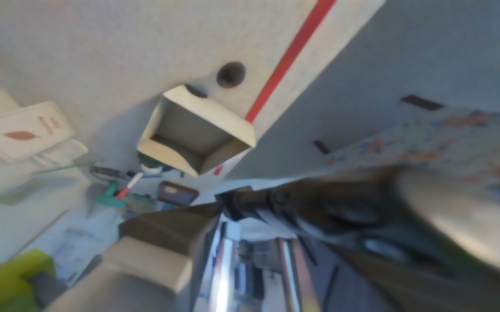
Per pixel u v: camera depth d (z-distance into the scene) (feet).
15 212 1.545
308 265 0.171
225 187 6.600
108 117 1.013
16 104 1.175
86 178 2.371
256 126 0.784
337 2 0.403
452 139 1.688
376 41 2.055
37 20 0.624
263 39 0.500
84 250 3.278
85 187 2.447
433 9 1.746
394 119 2.782
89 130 1.198
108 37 0.611
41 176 1.639
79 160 1.765
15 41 0.726
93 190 2.702
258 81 0.608
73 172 2.055
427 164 1.675
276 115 0.708
